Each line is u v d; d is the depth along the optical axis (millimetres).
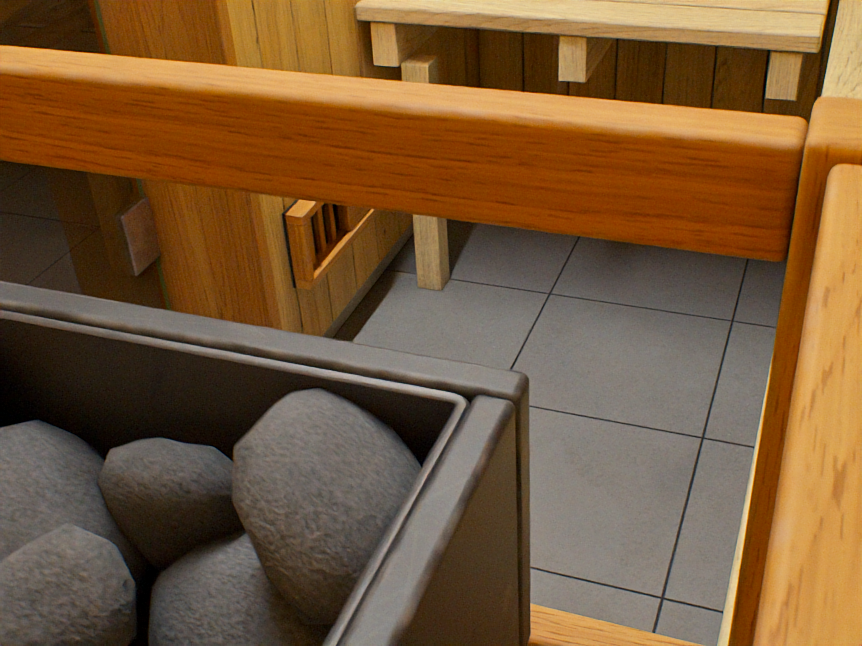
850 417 221
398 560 255
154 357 343
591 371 1610
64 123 429
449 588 267
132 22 1264
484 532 292
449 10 1504
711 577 1264
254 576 309
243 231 1386
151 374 348
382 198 396
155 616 321
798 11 1431
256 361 329
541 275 1844
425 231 1758
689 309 1735
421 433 320
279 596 301
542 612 522
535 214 377
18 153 447
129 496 325
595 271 1847
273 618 297
